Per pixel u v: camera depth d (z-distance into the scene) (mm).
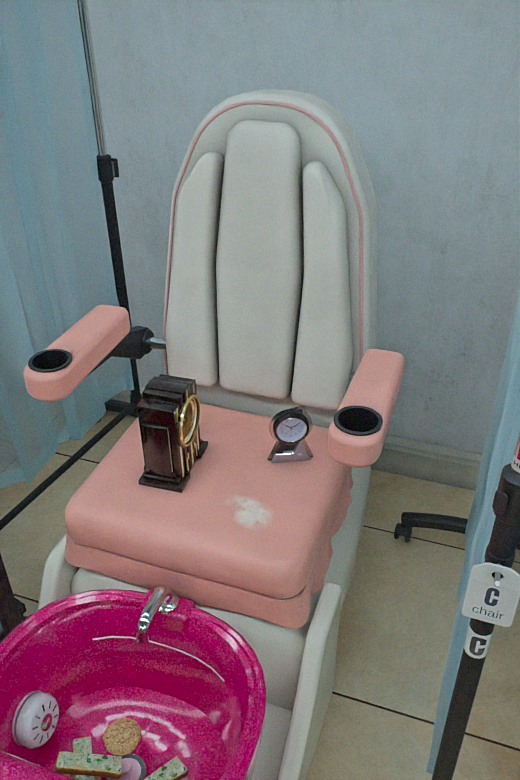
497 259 1750
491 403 1975
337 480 1442
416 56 1566
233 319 1532
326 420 1615
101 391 2168
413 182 1717
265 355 1542
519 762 1462
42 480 2204
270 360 1544
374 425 1201
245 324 1526
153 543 1306
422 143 1661
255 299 1493
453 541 1972
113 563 1371
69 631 1341
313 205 1360
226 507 1348
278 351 1529
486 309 1830
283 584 1245
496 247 1735
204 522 1317
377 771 1451
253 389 1592
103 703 1400
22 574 1893
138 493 1384
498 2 1460
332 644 1398
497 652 1678
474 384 1961
